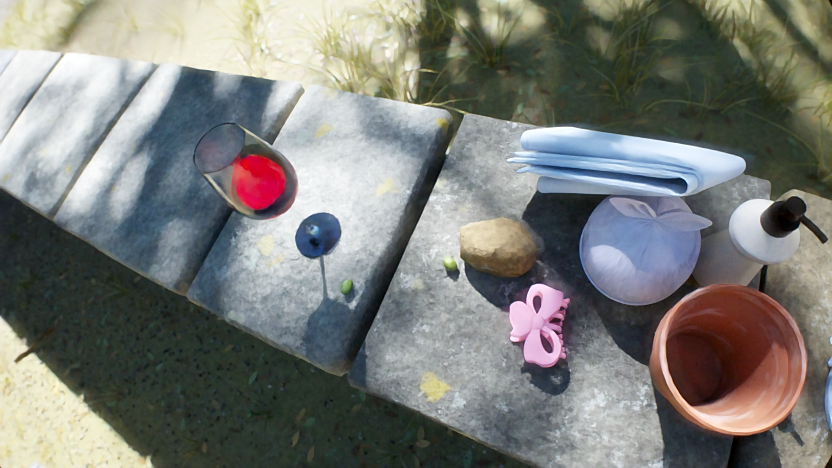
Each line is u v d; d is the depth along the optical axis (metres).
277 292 0.589
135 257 0.682
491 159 0.595
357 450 1.142
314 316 0.560
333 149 0.672
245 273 0.614
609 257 0.423
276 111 0.740
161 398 1.343
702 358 0.423
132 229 0.711
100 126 0.871
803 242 0.447
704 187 0.340
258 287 0.599
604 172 0.423
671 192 0.340
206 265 0.638
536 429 0.443
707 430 0.400
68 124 0.916
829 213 0.450
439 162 0.679
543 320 0.454
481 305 0.514
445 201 0.585
